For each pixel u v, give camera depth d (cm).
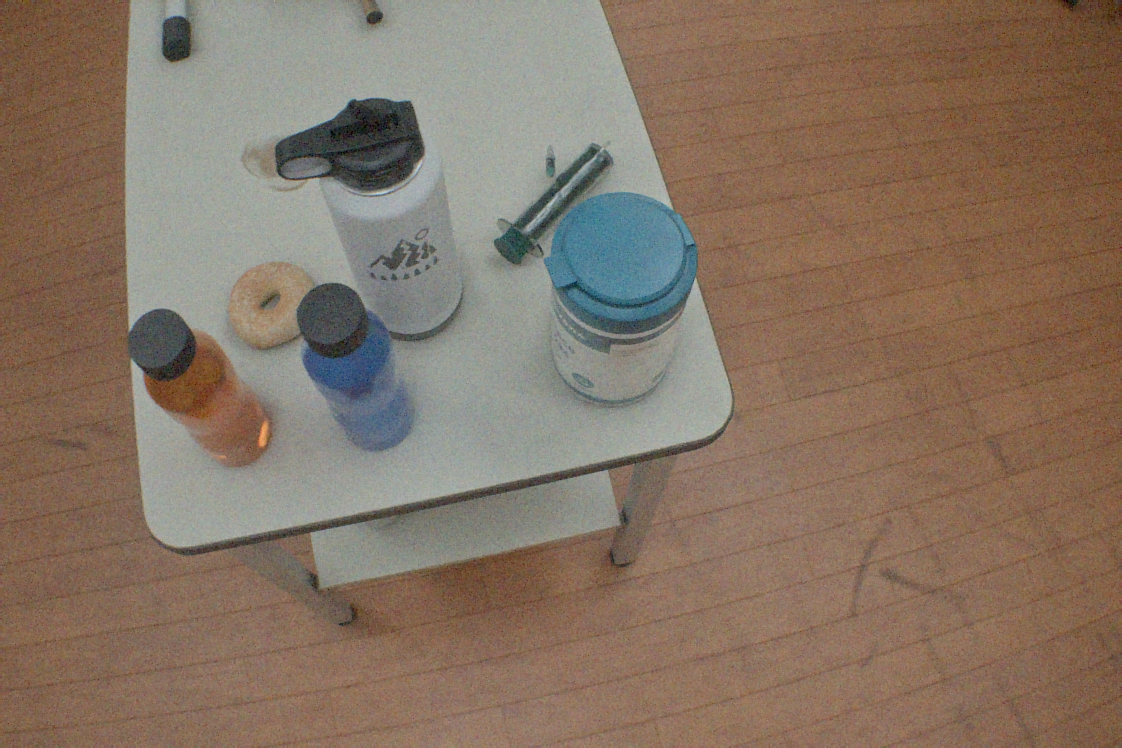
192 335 71.1
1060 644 152.4
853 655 153.3
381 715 150.8
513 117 101.3
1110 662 150.7
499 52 104.4
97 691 151.2
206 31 106.7
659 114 189.6
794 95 191.6
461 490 87.6
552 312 81.6
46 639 154.1
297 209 97.7
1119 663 150.6
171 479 87.9
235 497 87.3
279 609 156.8
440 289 85.6
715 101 190.8
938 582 157.1
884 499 162.4
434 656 154.2
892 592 156.8
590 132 100.5
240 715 150.4
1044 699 149.1
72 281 178.3
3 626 154.6
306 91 103.0
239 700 151.3
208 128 101.6
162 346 69.0
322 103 102.3
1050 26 201.2
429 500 87.5
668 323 76.0
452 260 84.8
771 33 197.4
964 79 194.2
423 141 72.0
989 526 160.3
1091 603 154.7
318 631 155.6
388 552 130.0
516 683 152.7
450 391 90.8
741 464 164.9
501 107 101.7
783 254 178.7
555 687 152.4
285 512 86.9
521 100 102.0
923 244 179.6
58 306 176.5
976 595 156.1
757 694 151.5
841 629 154.9
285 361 91.9
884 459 164.9
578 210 75.4
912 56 196.1
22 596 156.7
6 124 192.9
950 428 166.7
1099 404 167.9
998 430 166.4
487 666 153.7
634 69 193.6
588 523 131.2
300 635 155.3
